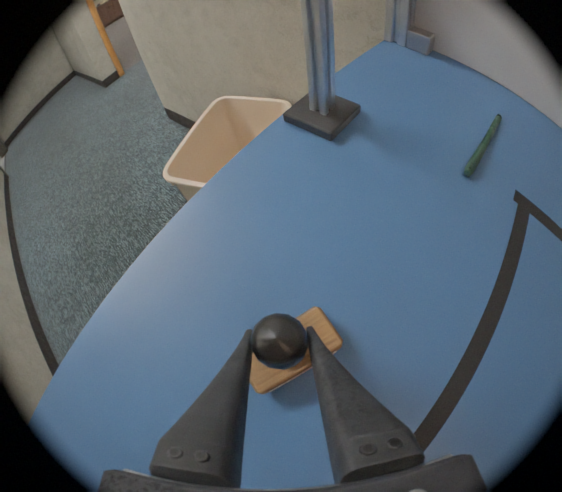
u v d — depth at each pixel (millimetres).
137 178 1503
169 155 1550
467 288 197
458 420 152
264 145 282
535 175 239
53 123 2175
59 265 1299
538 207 220
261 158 274
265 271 222
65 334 1105
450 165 252
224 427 74
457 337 182
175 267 231
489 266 202
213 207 254
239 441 76
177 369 192
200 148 942
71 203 1508
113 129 1800
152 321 211
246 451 161
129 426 170
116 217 1392
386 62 346
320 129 270
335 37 576
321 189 251
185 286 222
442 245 216
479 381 162
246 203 252
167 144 1600
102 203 1457
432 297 198
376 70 336
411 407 164
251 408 176
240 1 622
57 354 1054
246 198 254
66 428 163
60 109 2311
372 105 299
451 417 154
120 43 3023
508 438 132
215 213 251
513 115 287
